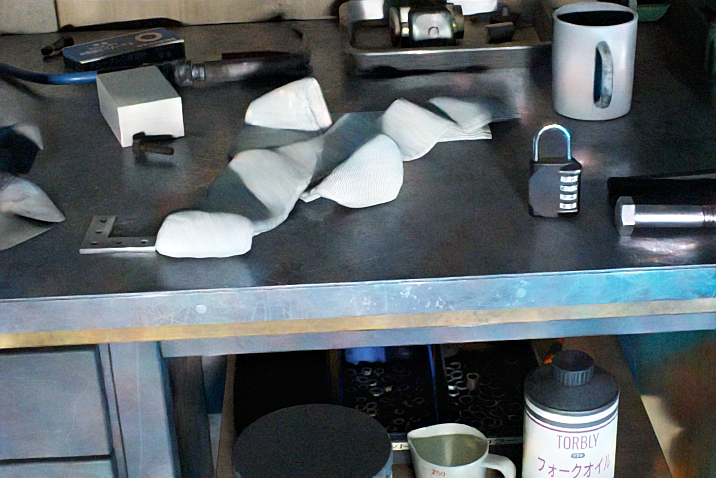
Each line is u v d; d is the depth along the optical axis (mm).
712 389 1831
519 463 1436
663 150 1193
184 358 1546
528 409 1211
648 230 1054
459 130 1213
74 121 1309
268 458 1260
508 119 1253
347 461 1252
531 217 1082
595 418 1185
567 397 1189
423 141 1199
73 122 1306
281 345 1061
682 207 1044
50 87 1398
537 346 1647
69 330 1010
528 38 1473
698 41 1373
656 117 1262
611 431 1207
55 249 1063
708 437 1868
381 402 1507
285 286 997
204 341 1057
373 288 1000
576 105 1256
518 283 1003
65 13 1559
